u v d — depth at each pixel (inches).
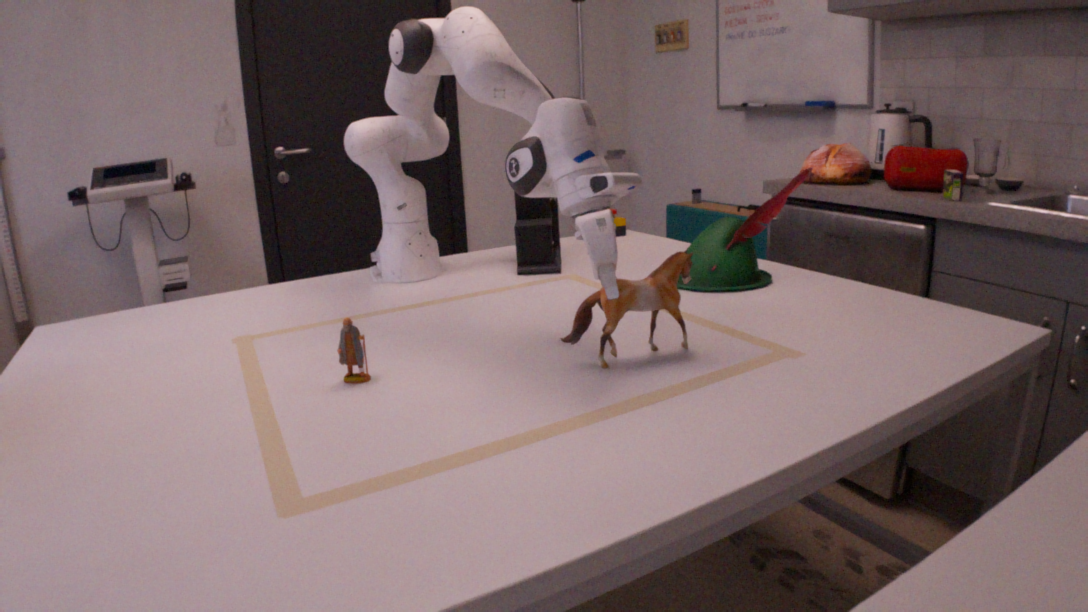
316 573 21.53
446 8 116.84
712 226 55.81
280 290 60.86
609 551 22.68
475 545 22.94
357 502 25.85
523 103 44.97
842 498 74.18
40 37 86.80
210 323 51.38
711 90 117.29
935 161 64.67
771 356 38.88
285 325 49.85
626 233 79.81
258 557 22.36
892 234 64.53
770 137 107.19
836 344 40.17
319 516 24.91
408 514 24.96
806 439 28.90
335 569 21.75
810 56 95.70
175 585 20.67
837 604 57.42
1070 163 65.36
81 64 90.97
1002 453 42.92
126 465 28.86
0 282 92.05
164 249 104.19
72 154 93.59
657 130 133.37
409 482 27.25
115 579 20.78
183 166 102.64
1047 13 63.63
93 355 44.75
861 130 91.21
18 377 40.67
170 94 98.89
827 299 49.58
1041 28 64.73
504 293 55.72
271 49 104.89
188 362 42.58
